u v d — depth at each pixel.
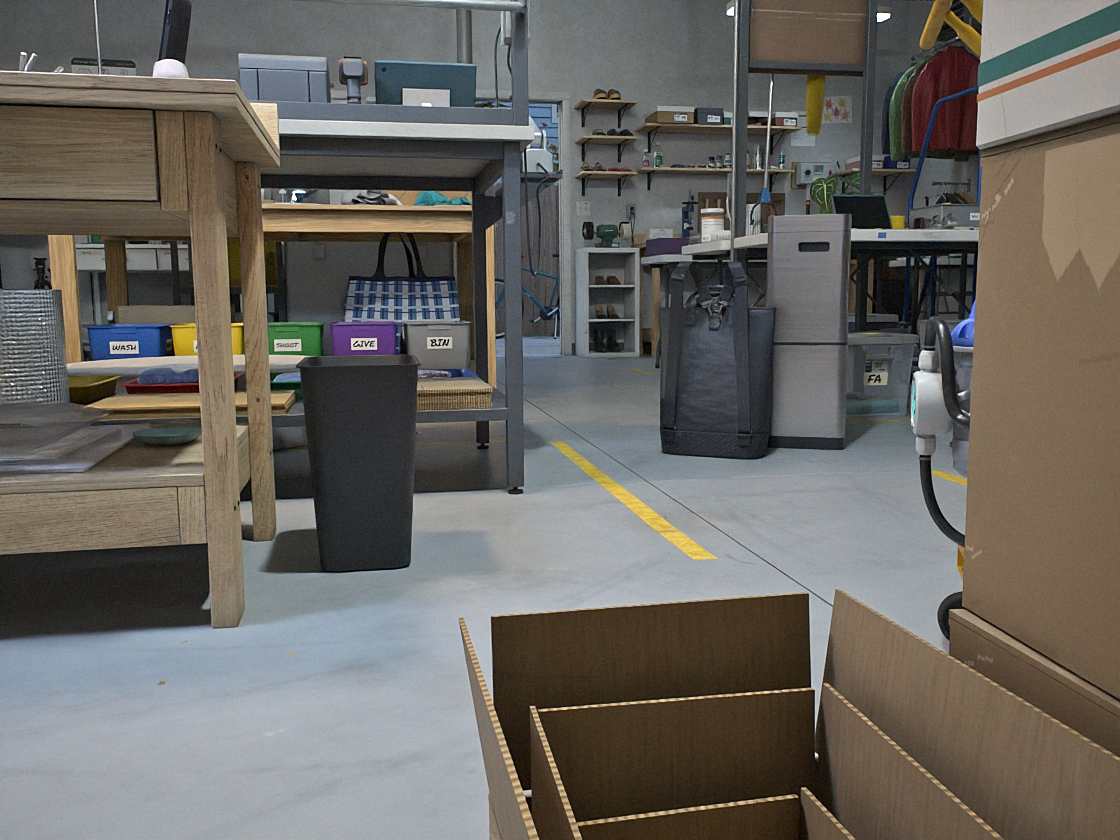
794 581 1.717
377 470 1.768
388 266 5.193
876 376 3.922
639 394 4.917
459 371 3.096
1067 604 0.485
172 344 4.376
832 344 3.101
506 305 2.413
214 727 1.154
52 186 1.369
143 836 0.925
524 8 2.275
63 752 1.097
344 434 1.746
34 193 1.366
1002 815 0.486
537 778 0.576
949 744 0.531
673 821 0.584
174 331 4.127
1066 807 0.446
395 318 4.673
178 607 1.600
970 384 1.335
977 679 0.513
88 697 1.245
